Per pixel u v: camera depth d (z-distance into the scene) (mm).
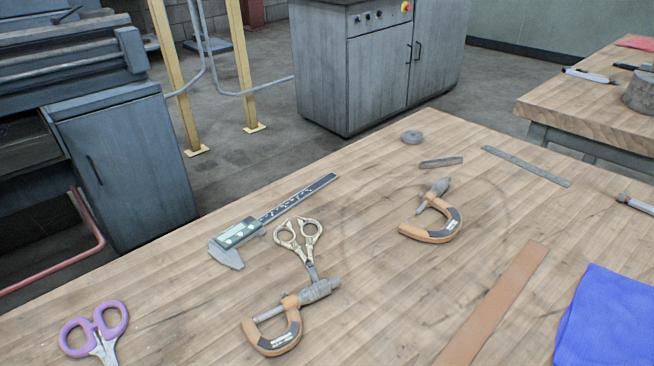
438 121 761
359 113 2411
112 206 1518
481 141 690
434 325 389
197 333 391
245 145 2499
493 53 3870
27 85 1235
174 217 1732
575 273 437
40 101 1302
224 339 385
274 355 364
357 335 383
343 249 481
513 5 3641
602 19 3166
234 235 489
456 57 2890
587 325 374
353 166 638
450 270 447
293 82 3406
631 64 1210
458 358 358
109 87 1425
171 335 390
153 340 387
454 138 703
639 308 387
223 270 460
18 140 1354
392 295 421
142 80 1489
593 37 3264
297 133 2609
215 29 4940
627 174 2079
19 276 1634
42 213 1772
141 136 1477
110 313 415
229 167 2286
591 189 563
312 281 441
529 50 3692
